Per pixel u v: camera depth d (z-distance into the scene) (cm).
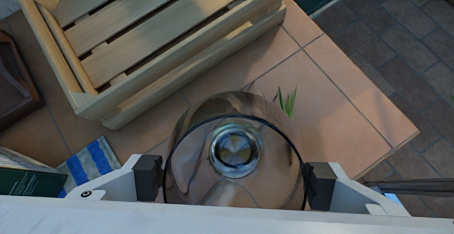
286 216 7.5
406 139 35.9
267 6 36.0
